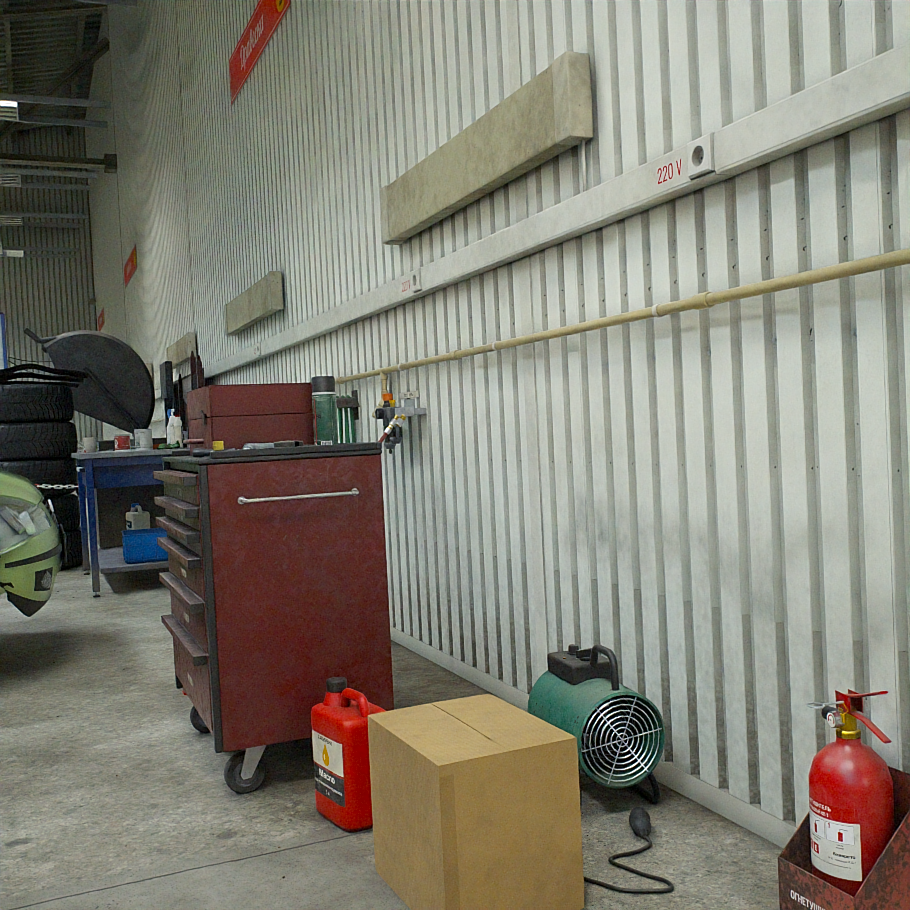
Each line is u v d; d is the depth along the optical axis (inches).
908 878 61.76
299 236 199.51
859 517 68.94
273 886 74.87
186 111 318.77
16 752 111.06
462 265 121.90
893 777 65.01
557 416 106.26
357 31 159.37
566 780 68.49
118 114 520.33
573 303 101.74
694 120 82.60
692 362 84.19
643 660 94.82
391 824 72.94
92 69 656.54
